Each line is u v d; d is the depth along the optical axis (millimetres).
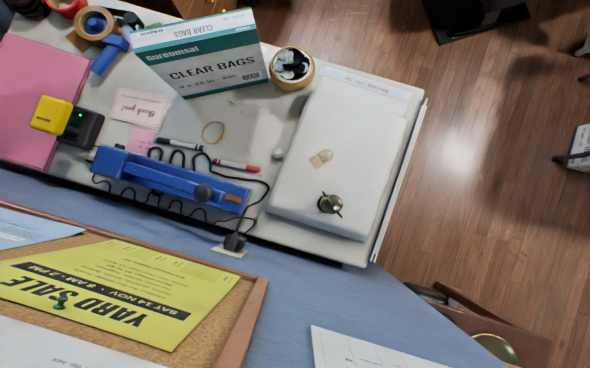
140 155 966
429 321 726
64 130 939
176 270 518
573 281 1737
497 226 1756
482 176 1774
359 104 988
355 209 970
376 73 1811
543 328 1722
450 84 1807
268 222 1023
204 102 1048
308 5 1836
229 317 405
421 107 1031
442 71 1812
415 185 1771
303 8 1835
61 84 1039
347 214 968
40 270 377
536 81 1808
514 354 1004
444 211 1761
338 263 1179
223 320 391
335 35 1825
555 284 1736
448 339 631
